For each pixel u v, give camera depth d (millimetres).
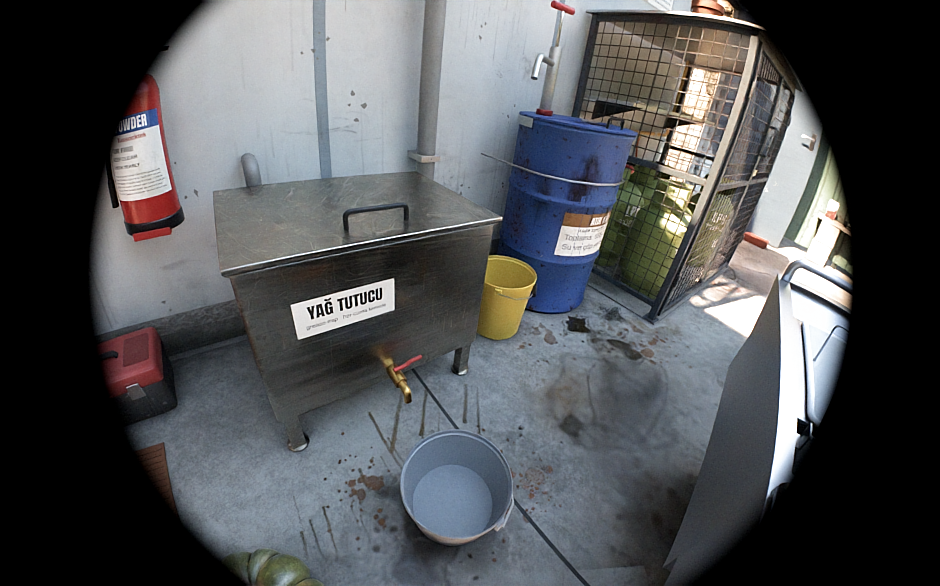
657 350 1348
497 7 1139
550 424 995
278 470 771
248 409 904
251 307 577
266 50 810
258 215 701
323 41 882
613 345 1348
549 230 1292
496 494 763
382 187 953
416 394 1037
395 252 716
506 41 1233
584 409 1055
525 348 1277
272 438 842
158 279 896
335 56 923
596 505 789
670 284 1422
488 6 1118
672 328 1496
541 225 1296
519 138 1287
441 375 1115
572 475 857
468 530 712
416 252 751
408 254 740
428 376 1105
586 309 1555
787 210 2586
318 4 824
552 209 1251
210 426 834
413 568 634
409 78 1089
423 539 688
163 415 824
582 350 1303
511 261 1357
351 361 788
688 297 1748
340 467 807
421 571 630
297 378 713
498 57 1248
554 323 1434
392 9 946
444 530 706
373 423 931
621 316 1537
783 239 3039
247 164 861
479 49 1185
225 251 557
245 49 778
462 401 1034
